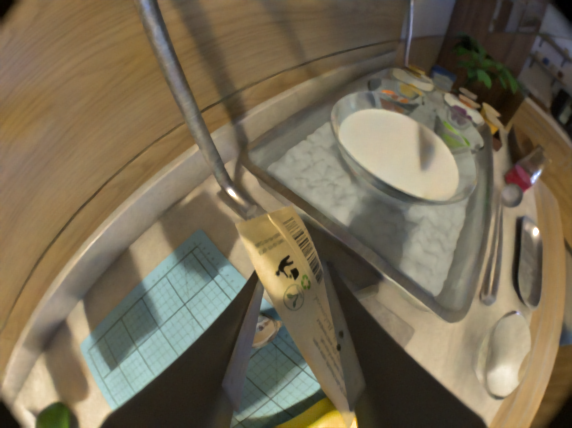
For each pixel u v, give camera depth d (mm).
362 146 209
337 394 81
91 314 192
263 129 342
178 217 275
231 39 198
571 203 657
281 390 160
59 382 113
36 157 97
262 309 208
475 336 163
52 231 142
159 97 185
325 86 394
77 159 142
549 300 174
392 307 203
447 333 175
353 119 236
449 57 1446
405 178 185
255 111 303
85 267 193
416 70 469
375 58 476
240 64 236
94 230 201
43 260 138
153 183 235
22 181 89
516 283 185
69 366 137
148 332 188
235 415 142
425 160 199
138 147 202
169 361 172
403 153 204
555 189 822
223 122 286
